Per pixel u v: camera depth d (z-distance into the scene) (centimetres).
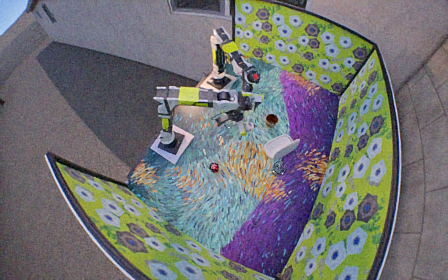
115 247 25.2
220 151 95.0
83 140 186.8
